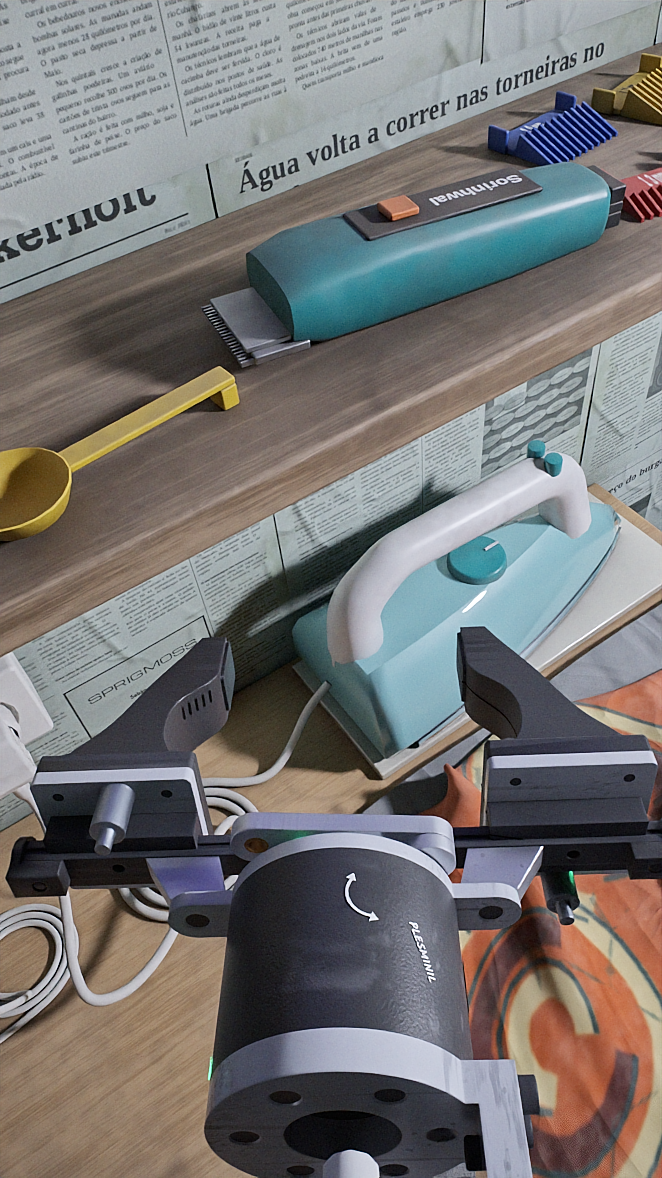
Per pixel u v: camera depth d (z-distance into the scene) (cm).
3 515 28.6
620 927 51.1
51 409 32.2
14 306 37.0
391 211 31.7
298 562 60.2
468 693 27.8
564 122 41.7
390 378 31.6
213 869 22.5
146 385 32.6
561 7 44.0
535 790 22.6
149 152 36.9
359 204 40.0
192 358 33.5
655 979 49.2
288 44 37.3
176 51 35.0
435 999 17.8
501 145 41.6
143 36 34.0
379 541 53.8
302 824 21.0
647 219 37.0
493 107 45.6
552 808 22.6
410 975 17.8
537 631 63.4
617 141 41.7
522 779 22.4
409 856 20.2
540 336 32.6
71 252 37.9
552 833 22.4
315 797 59.6
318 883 19.2
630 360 67.7
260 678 66.6
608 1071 45.9
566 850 22.5
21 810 60.1
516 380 33.3
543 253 34.3
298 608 63.6
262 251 32.1
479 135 43.4
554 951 48.7
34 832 59.7
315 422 30.4
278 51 37.3
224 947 53.7
